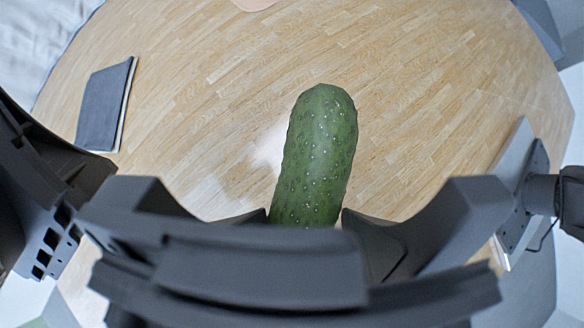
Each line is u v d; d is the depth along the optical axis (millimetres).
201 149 229
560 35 551
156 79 237
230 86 231
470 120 215
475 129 214
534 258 916
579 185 74
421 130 218
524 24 213
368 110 222
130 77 234
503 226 179
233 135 228
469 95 216
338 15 229
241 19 235
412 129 219
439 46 221
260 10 233
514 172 190
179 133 231
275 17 233
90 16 279
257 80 229
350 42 227
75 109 248
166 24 242
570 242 680
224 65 232
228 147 227
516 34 214
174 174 229
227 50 233
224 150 228
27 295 675
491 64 216
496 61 215
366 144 221
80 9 227
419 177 216
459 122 216
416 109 220
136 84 239
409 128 219
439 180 215
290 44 230
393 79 222
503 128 211
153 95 236
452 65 219
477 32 219
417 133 218
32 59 197
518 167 190
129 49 245
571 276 636
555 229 870
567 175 100
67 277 236
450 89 218
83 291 232
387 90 222
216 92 231
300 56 229
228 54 233
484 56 217
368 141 221
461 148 215
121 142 236
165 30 242
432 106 219
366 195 219
